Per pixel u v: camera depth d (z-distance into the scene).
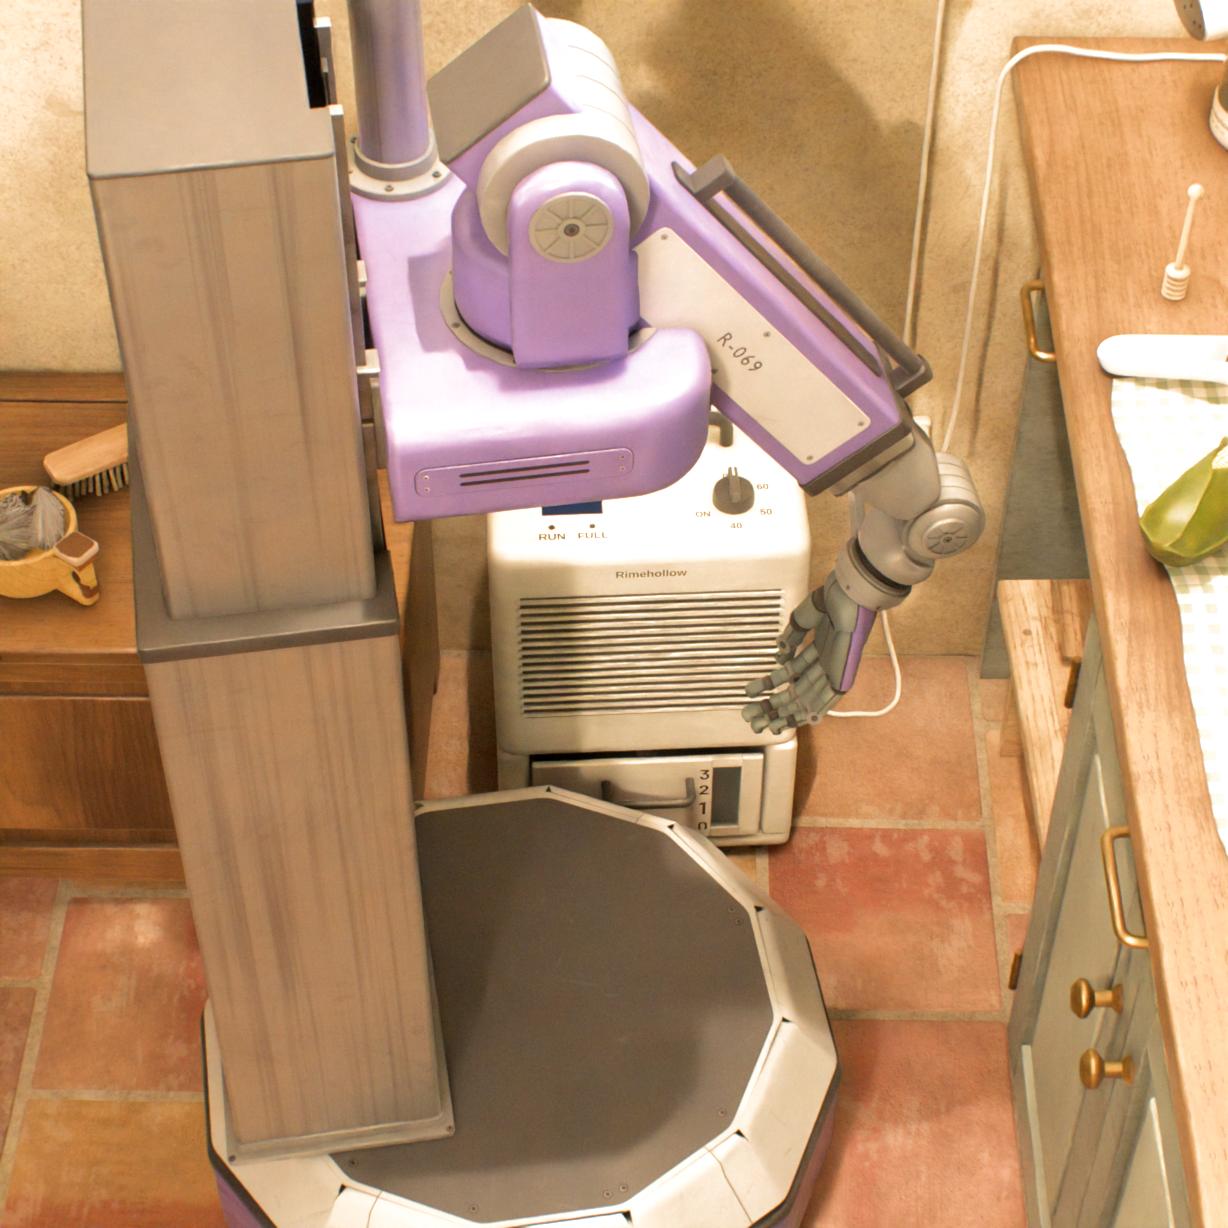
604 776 2.707
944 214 2.557
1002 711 2.972
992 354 2.690
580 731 2.652
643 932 2.442
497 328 1.729
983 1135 2.578
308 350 1.645
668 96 2.460
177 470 1.702
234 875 1.985
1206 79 2.330
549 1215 2.232
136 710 2.540
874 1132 2.581
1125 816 1.961
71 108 2.483
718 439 2.571
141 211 1.545
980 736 2.948
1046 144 2.262
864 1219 2.512
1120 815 1.981
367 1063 2.201
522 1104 2.309
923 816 2.864
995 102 2.379
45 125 2.498
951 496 1.959
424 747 2.813
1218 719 1.792
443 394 1.715
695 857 2.506
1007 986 2.706
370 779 1.928
